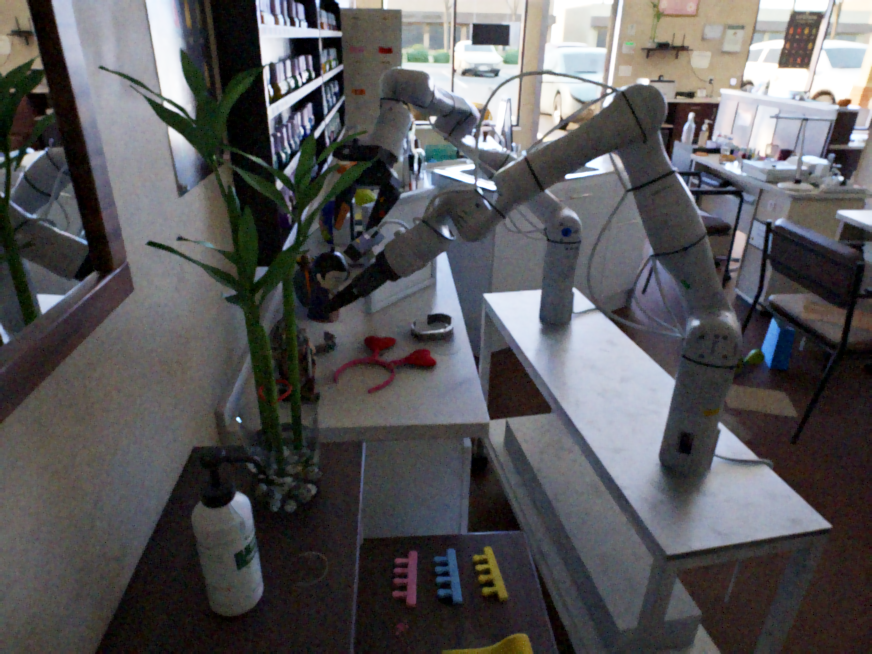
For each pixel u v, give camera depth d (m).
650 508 1.066
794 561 1.088
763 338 3.291
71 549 0.522
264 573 0.644
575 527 1.556
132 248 0.653
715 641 1.617
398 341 1.247
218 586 0.575
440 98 1.357
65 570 0.512
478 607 0.829
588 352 1.594
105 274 0.557
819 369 2.989
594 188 2.991
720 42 7.330
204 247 0.904
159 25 0.734
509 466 1.926
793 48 7.497
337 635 0.580
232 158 1.059
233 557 0.563
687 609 1.338
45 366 0.451
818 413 2.631
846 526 2.015
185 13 0.829
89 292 0.520
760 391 2.784
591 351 1.600
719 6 7.151
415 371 1.137
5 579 0.433
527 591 0.855
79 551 0.535
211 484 0.550
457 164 3.102
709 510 1.064
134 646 0.565
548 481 1.716
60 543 0.505
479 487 2.151
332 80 2.717
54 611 0.495
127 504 0.632
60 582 0.504
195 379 0.854
